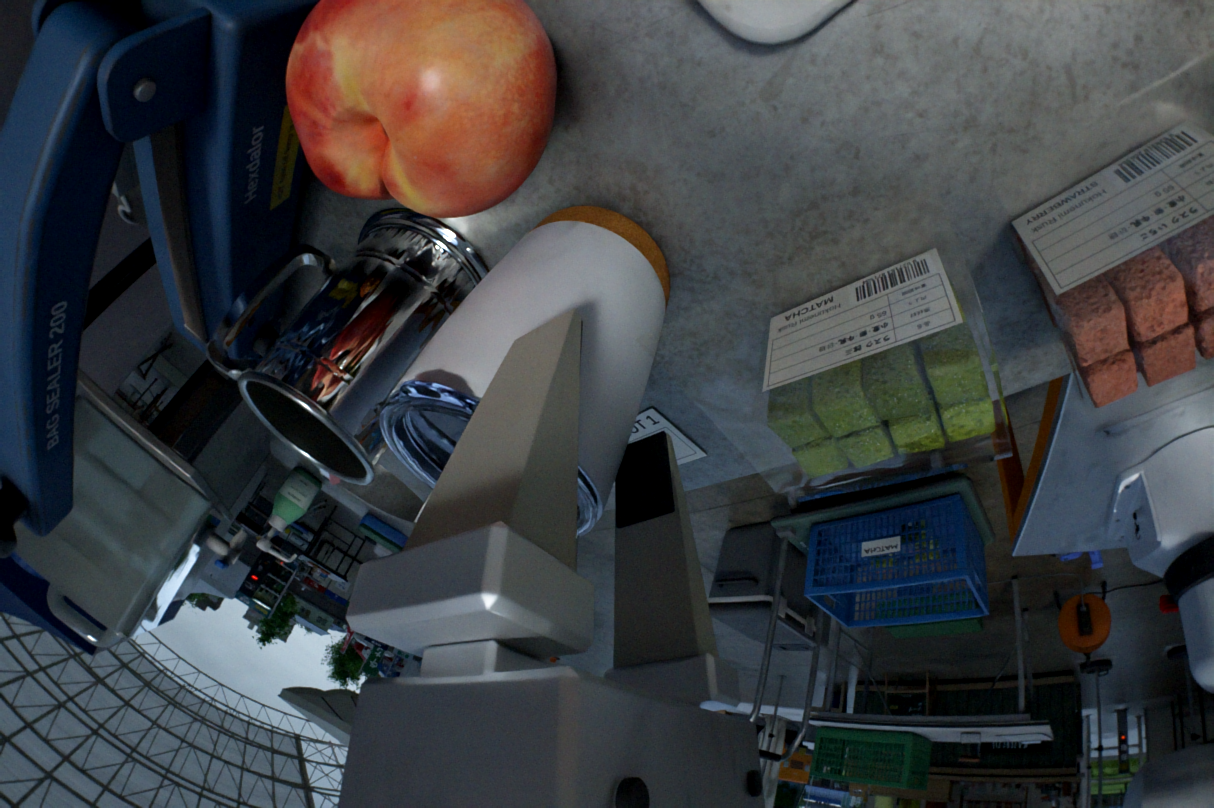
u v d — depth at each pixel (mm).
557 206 201
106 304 342
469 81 101
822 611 1607
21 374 110
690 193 176
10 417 118
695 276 207
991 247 142
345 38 93
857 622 1471
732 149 156
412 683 58
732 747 80
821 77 125
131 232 456
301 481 747
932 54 104
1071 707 2108
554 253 161
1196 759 140
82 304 129
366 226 241
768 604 1630
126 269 353
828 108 132
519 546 57
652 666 110
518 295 144
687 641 111
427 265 223
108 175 105
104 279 335
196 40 96
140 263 365
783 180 158
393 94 101
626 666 115
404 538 830
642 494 147
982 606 1083
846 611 1508
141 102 93
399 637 62
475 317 140
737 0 106
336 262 282
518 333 133
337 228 256
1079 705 2355
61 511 176
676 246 198
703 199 177
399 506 778
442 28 94
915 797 2598
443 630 57
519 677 51
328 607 8089
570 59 148
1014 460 544
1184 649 1531
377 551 3653
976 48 96
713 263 198
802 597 1786
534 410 87
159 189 163
